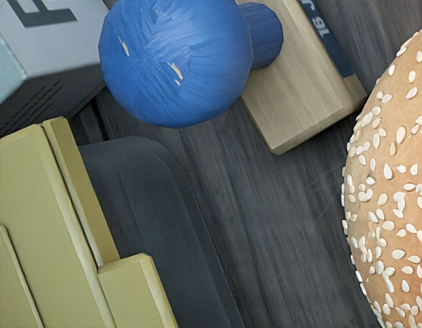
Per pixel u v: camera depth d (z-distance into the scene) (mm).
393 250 202
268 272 267
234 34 193
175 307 284
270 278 267
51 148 214
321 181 254
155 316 206
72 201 214
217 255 274
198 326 282
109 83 202
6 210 219
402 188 198
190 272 279
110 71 199
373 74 241
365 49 241
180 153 273
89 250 212
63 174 214
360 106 234
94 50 256
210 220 273
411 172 196
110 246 218
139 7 192
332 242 256
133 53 193
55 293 217
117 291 209
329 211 255
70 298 215
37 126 212
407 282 202
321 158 253
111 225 290
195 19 189
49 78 240
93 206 218
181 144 272
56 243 214
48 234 214
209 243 274
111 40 197
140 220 284
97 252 215
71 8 260
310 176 255
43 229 214
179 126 200
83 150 289
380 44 239
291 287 265
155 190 279
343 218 253
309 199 257
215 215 271
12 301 221
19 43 235
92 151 288
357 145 212
